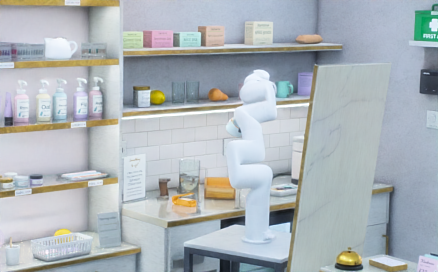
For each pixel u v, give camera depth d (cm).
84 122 453.5
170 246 448.7
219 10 529.9
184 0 514.6
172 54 484.0
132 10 495.0
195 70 524.1
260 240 417.6
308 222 365.3
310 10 572.2
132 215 465.0
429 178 524.5
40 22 462.0
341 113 362.0
